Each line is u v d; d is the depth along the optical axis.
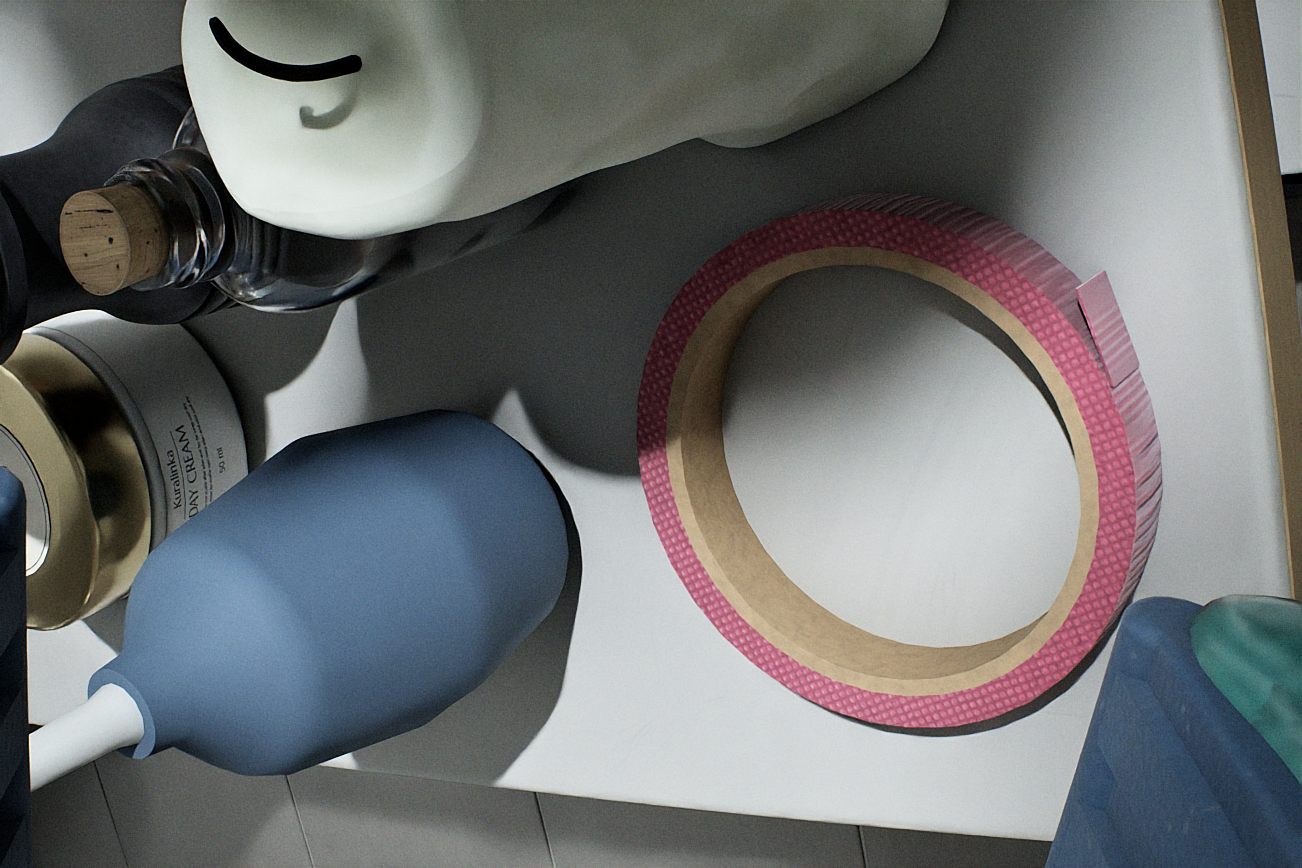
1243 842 0.052
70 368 0.359
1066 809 0.065
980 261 0.267
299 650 0.281
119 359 0.367
